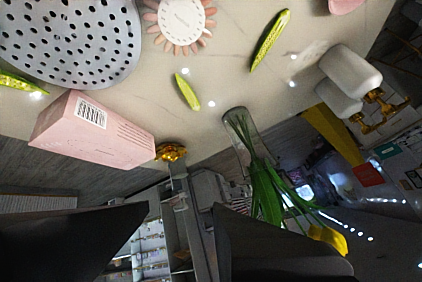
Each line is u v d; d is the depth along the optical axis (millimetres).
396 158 2330
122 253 3323
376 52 1458
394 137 1647
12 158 1244
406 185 2323
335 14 214
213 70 274
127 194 3282
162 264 2522
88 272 61
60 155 1441
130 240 3021
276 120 535
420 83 1320
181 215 2935
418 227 2188
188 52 230
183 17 185
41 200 1829
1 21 111
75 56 162
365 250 2295
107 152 287
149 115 327
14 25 118
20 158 1281
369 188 3508
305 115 1989
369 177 1459
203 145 539
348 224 3795
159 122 358
